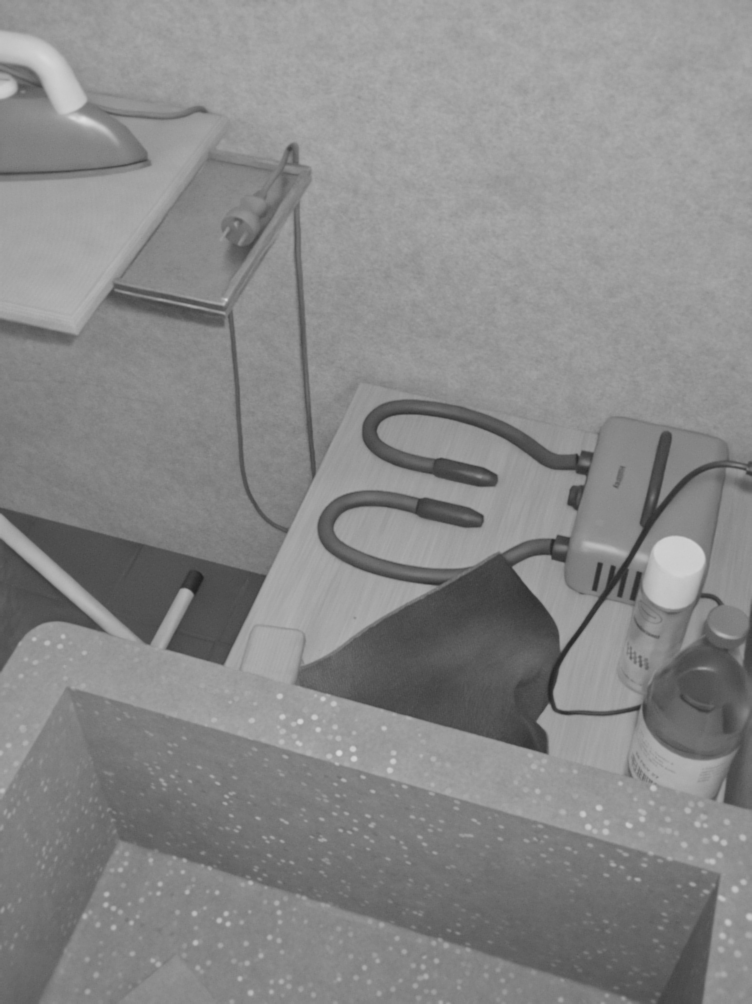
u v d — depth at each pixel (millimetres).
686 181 1272
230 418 1770
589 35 1191
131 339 1713
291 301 1567
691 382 1462
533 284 1429
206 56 1342
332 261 1498
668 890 804
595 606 1079
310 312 1570
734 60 1165
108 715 872
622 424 1416
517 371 1534
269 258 1526
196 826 967
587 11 1174
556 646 1293
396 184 1387
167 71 1372
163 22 1328
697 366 1442
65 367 1802
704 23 1148
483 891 891
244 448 1810
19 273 1152
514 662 1243
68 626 893
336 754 823
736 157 1236
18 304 1122
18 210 1219
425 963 970
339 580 1390
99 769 945
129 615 1976
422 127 1323
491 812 802
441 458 1484
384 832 872
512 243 1396
